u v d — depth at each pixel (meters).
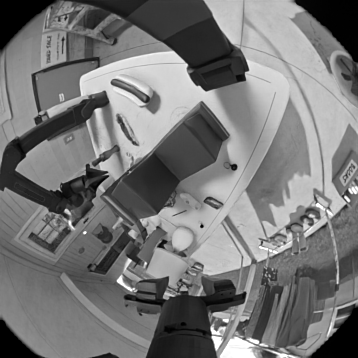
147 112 0.319
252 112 0.201
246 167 0.290
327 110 0.290
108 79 0.280
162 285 0.158
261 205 1.156
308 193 0.750
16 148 0.117
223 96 0.209
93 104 0.286
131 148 0.450
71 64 0.583
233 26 0.281
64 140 1.086
